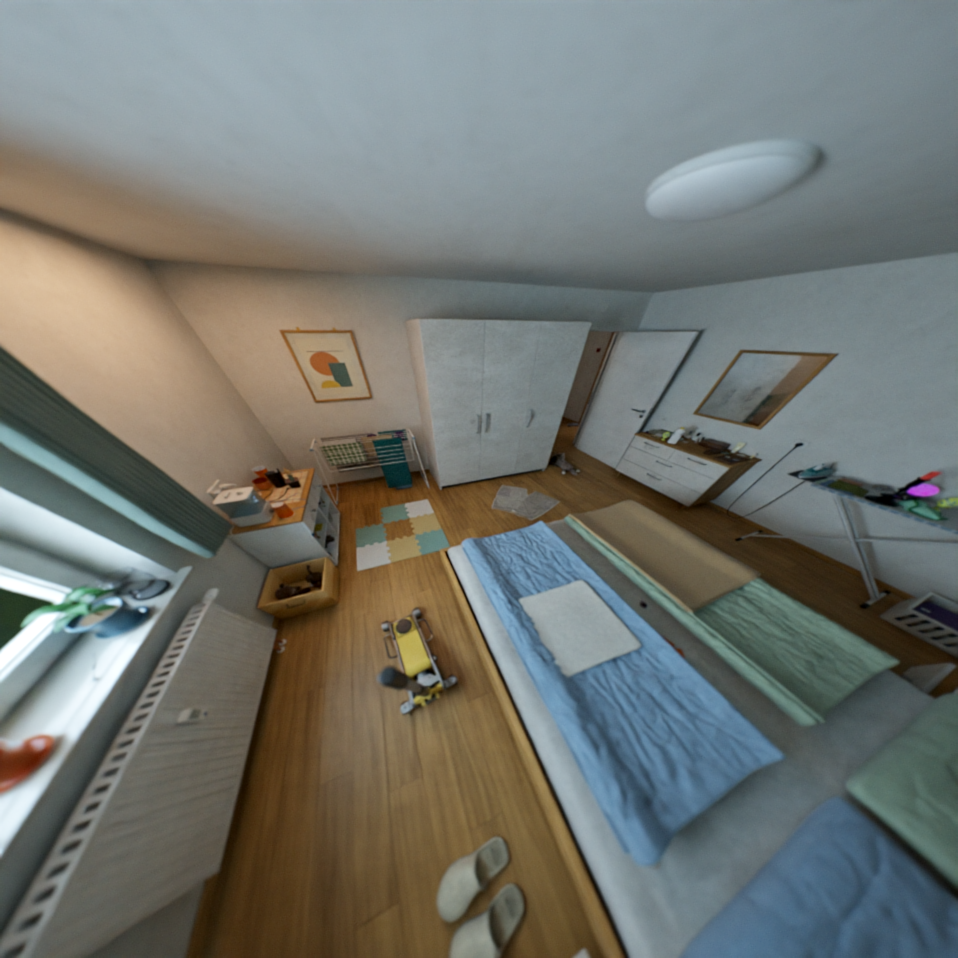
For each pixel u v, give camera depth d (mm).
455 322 1796
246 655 1193
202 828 803
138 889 630
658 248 1280
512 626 1117
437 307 2131
